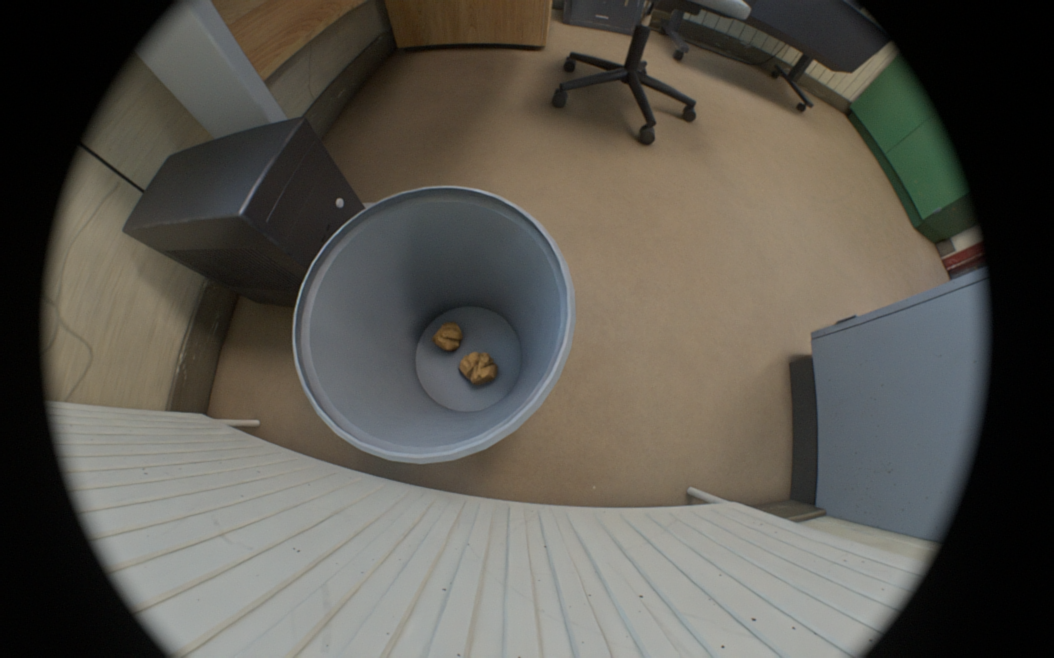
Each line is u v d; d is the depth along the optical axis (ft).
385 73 2.810
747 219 2.167
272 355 1.713
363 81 2.699
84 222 0.577
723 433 1.621
